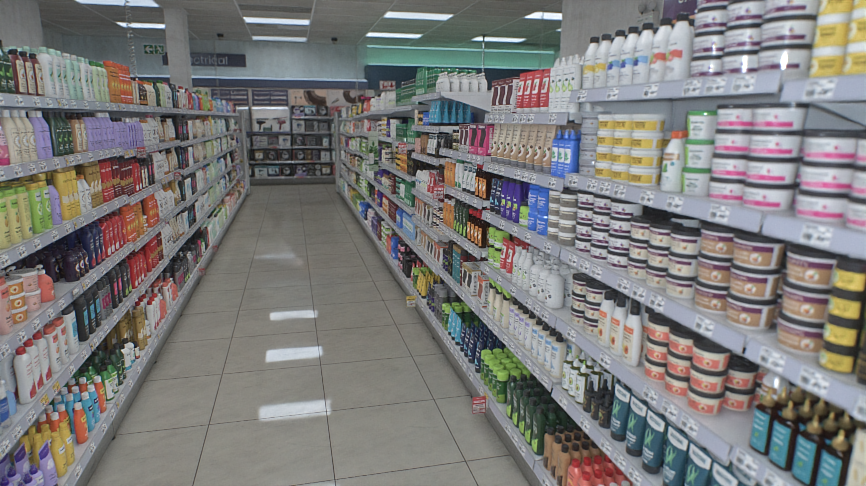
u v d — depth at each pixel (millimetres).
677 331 1510
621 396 1810
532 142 2378
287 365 3575
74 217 2584
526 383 2568
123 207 3388
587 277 2033
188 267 4816
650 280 1612
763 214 1184
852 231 993
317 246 6895
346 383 3337
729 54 1279
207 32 11764
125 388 2876
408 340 3989
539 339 2363
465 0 8459
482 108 3753
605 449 1838
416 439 2758
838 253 1095
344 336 4056
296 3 8742
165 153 4908
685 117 2004
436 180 4210
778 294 1312
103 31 11694
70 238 2734
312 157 13336
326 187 12770
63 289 2464
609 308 1843
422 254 4397
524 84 2441
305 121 13173
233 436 2775
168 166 4595
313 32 11704
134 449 2661
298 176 13221
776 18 1154
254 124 13275
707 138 1399
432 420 2933
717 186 1337
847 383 1019
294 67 13382
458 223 3472
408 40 12819
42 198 2271
